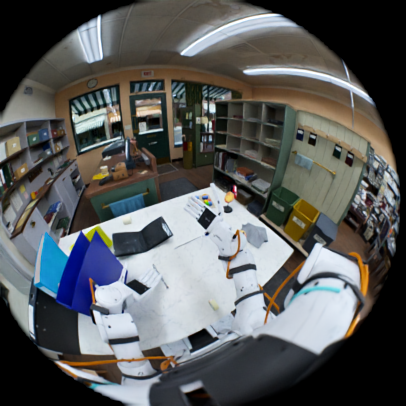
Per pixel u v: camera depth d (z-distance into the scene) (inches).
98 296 8.68
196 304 17.65
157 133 123.19
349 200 24.65
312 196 43.39
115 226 32.32
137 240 28.08
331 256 4.20
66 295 7.70
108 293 9.85
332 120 20.82
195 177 116.78
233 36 26.05
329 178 32.78
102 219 37.83
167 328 14.06
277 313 29.63
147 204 44.11
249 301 10.98
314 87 48.75
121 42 23.85
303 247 41.38
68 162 75.21
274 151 55.31
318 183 38.82
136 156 55.05
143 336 12.35
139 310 16.21
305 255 39.23
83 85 54.28
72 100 59.03
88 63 30.67
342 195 27.95
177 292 19.49
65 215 64.66
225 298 18.17
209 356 2.69
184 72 92.19
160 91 97.55
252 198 81.14
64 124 65.58
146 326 13.97
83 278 9.71
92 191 31.79
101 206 35.52
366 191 38.95
